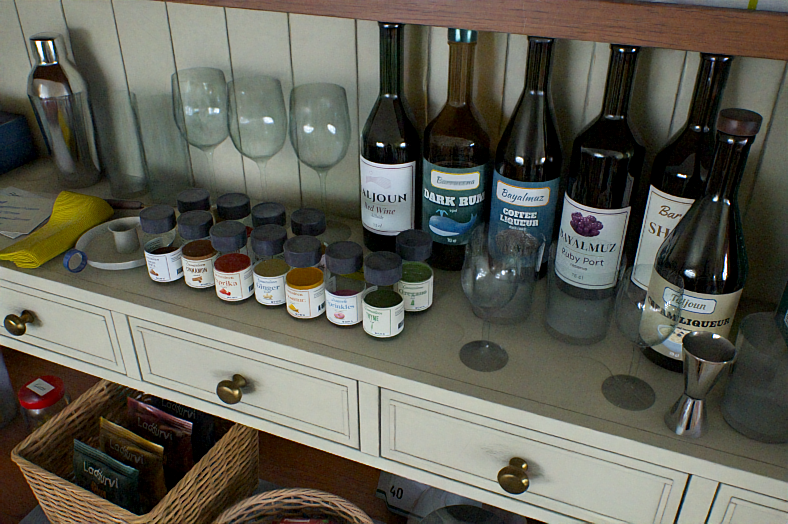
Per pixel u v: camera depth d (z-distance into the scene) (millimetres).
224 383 768
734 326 761
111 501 951
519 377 690
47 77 969
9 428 1239
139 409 1038
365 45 844
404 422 721
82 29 1003
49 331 898
